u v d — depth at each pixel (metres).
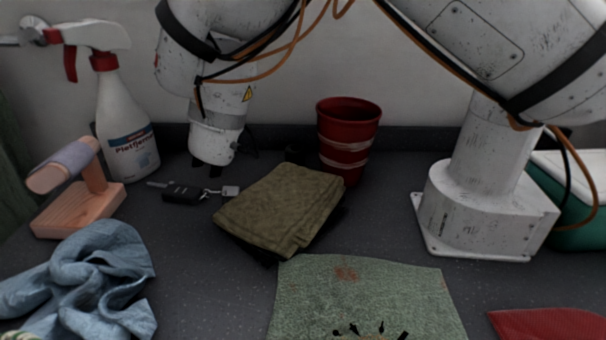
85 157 0.415
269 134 0.612
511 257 0.414
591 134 0.653
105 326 0.292
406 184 0.550
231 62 0.391
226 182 0.539
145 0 0.496
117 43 0.448
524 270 0.405
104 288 0.358
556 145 0.646
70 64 0.409
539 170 0.442
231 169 0.572
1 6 0.494
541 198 0.404
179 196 0.483
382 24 0.526
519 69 0.229
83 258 0.375
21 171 0.588
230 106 0.413
